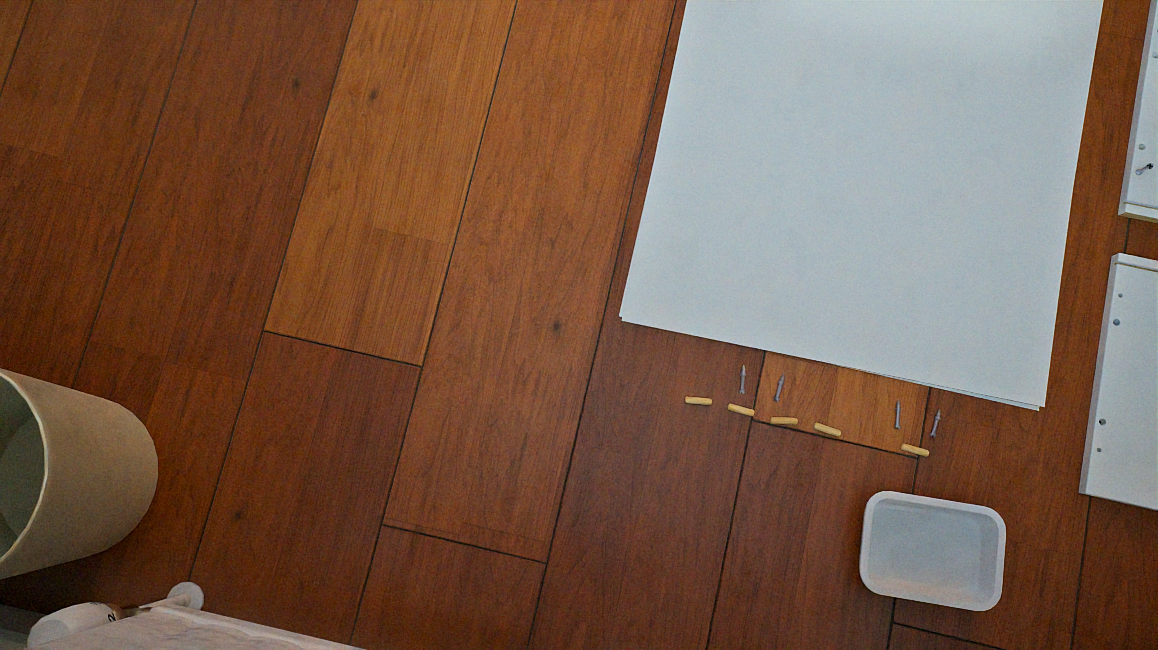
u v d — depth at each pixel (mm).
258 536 1053
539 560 1048
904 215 1107
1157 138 1110
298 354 1087
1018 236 1102
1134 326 1073
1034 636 1031
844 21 1148
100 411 976
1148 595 1039
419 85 1141
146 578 1046
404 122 1133
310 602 1040
